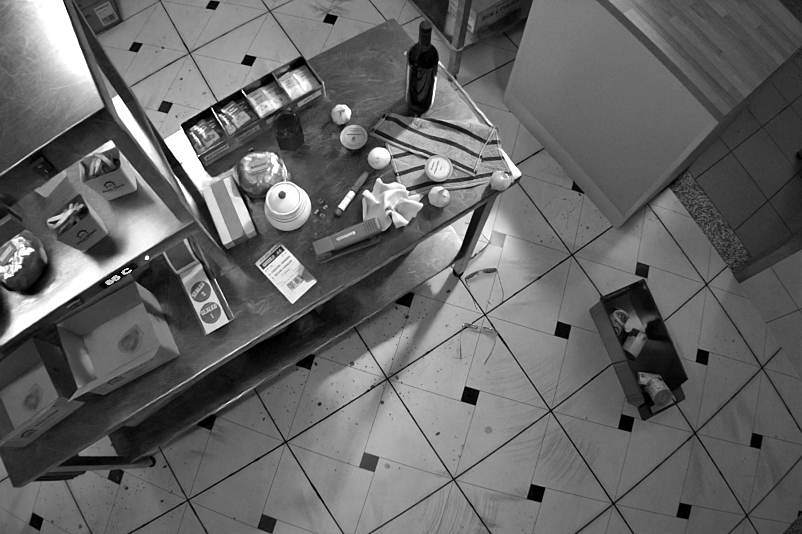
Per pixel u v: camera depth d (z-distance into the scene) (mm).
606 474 2024
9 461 1153
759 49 1559
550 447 2059
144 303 1171
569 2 1745
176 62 2587
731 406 2106
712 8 1604
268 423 2070
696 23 1577
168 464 2004
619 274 2284
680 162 1754
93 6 2482
